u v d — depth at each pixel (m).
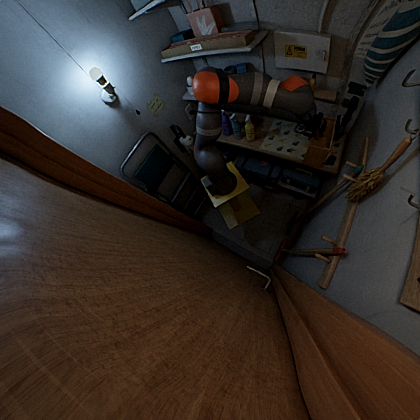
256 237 1.687
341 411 0.074
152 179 1.170
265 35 0.612
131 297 0.177
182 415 0.061
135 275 0.232
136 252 0.319
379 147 0.401
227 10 0.575
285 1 0.421
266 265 1.548
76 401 0.051
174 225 1.138
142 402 0.059
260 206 1.800
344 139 0.927
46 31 0.362
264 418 0.075
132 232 0.433
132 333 0.124
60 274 0.132
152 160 1.108
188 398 0.073
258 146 1.130
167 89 1.004
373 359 0.078
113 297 0.157
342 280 0.349
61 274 0.133
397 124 0.277
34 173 0.321
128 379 0.069
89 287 0.147
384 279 0.192
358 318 0.152
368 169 0.456
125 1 0.469
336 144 0.935
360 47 0.428
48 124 0.527
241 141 1.199
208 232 1.777
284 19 0.506
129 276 0.220
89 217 0.340
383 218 0.281
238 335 0.210
